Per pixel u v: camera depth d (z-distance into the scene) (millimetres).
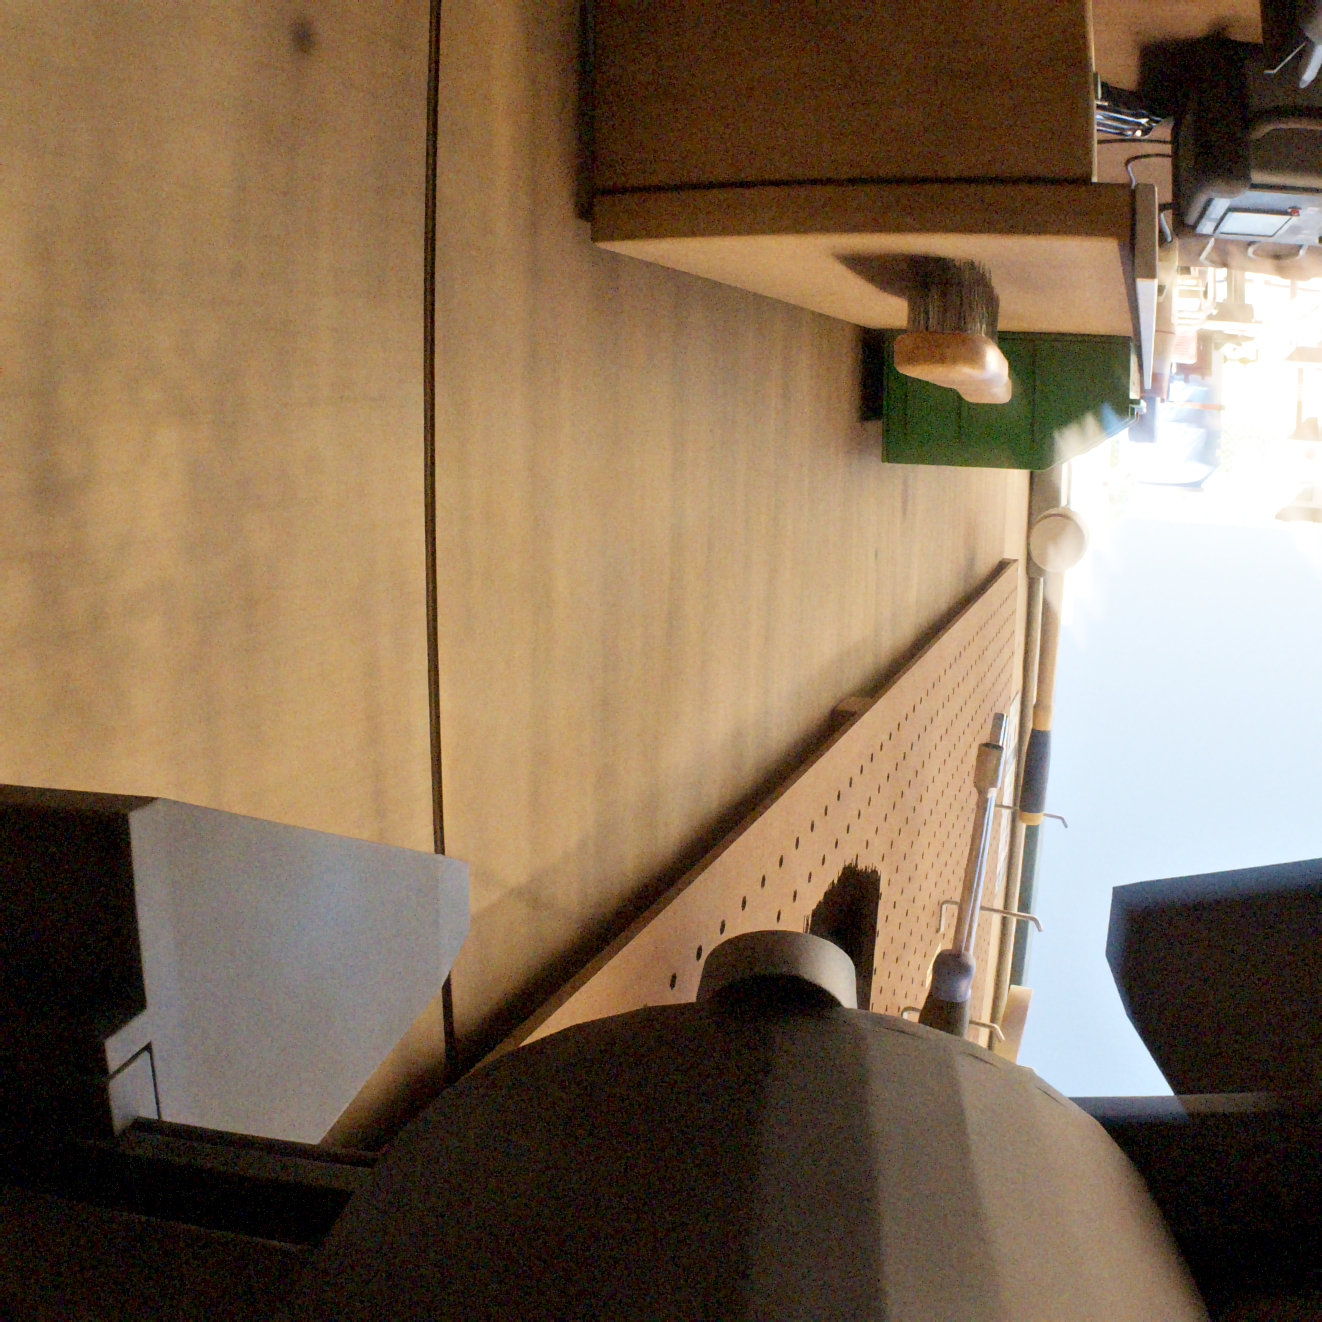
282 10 222
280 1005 124
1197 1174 78
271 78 223
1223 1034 125
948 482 1010
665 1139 55
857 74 314
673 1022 68
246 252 225
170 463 213
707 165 335
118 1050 96
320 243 245
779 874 539
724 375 482
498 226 312
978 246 328
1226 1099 79
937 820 964
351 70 246
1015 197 306
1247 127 564
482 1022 340
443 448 299
